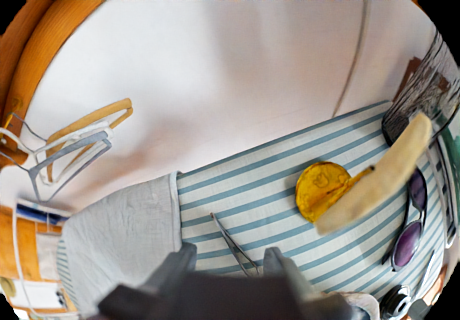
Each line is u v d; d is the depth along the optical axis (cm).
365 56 24.0
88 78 18.1
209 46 21.5
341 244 12.0
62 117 21.4
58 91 16.2
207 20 16.9
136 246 19.0
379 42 17.9
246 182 17.9
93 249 21.6
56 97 16.9
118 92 23.8
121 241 20.1
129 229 20.4
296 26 18.9
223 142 51.2
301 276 6.7
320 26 18.3
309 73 30.5
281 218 15.3
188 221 18.3
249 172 18.2
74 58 13.3
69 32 8.3
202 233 17.3
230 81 29.7
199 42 20.3
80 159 21.3
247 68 27.4
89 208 24.8
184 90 29.0
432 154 9.1
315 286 11.2
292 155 17.3
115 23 12.3
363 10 10.9
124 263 18.6
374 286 7.9
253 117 42.9
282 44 22.8
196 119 38.0
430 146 9.4
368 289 8.1
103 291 17.6
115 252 19.7
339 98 41.5
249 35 20.6
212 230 17.1
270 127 49.7
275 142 18.6
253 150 19.1
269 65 27.4
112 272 18.6
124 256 19.0
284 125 50.5
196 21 16.7
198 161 58.7
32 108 14.2
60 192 47.8
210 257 16.0
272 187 16.8
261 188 17.1
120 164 45.6
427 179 8.3
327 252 12.3
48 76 12.3
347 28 17.3
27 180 29.6
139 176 56.8
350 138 15.4
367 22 12.9
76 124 19.2
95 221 22.8
